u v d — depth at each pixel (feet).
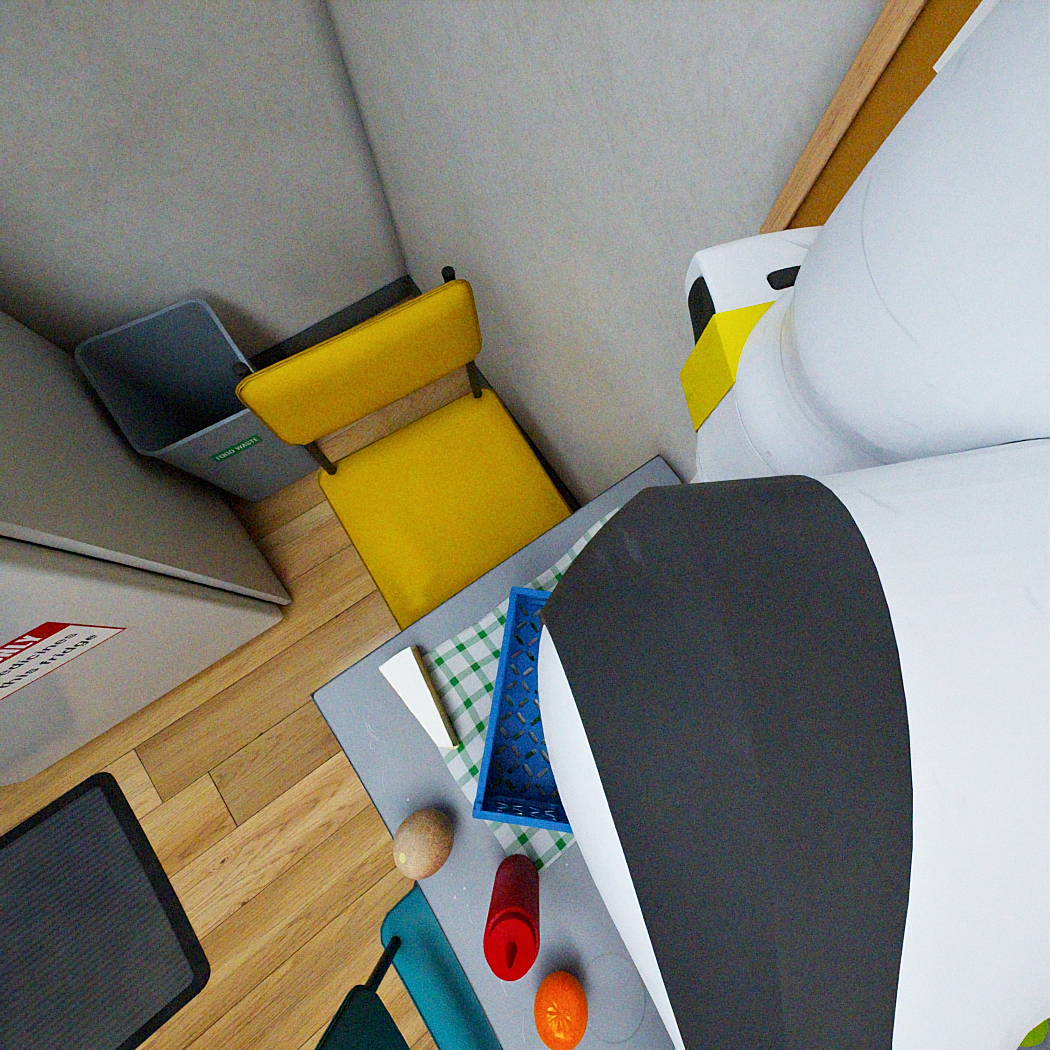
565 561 2.897
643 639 0.325
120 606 3.223
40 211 3.639
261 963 4.554
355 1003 2.676
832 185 1.425
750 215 1.719
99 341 4.169
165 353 4.499
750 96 1.532
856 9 1.260
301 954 4.571
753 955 0.283
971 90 0.383
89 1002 4.473
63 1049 4.421
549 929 2.537
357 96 4.019
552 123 2.292
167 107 3.555
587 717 0.336
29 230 3.688
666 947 0.313
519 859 2.518
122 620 3.365
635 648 0.326
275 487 5.270
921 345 0.436
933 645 0.306
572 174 2.357
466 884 2.559
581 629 0.362
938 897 0.290
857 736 0.285
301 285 5.036
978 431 0.466
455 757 2.663
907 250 0.420
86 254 3.939
